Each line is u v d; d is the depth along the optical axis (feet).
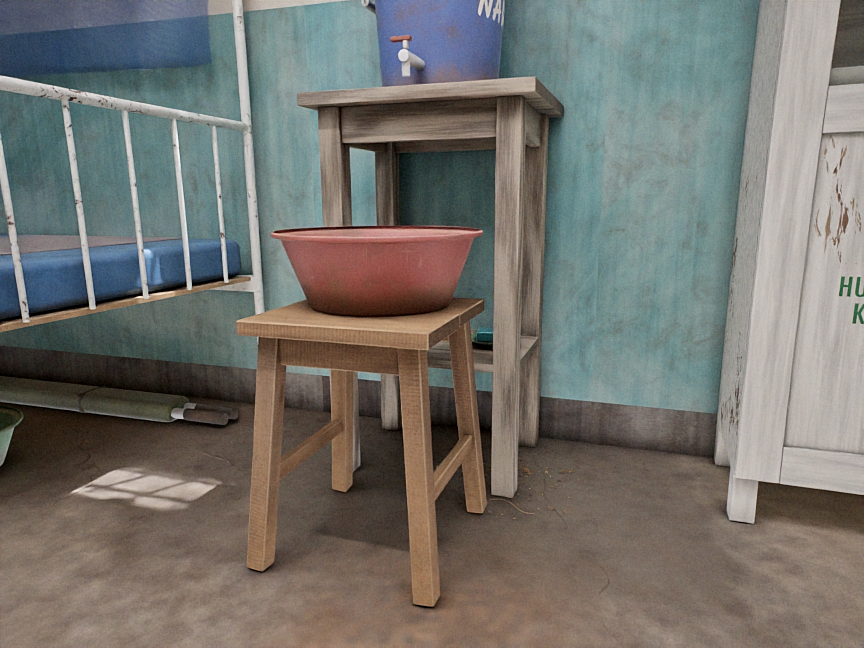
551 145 5.028
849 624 3.164
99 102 4.188
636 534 3.965
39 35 6.269
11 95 6.721
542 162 4.820
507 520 4.135
